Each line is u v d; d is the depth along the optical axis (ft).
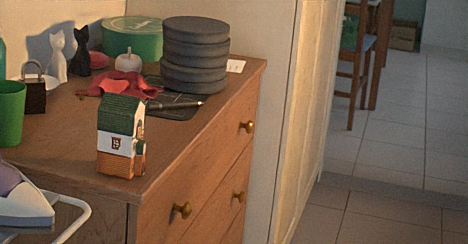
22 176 3.035
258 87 5.766
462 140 11.566
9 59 4.557
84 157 3.636
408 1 18.369
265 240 6.286
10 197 2.855
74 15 5.368
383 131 11.783
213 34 4.645
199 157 4.305
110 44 5.475
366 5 11.140
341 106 12.931
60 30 4.775
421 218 8.754
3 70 4.063
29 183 3.003
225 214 5.290
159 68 5.297
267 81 5.976
